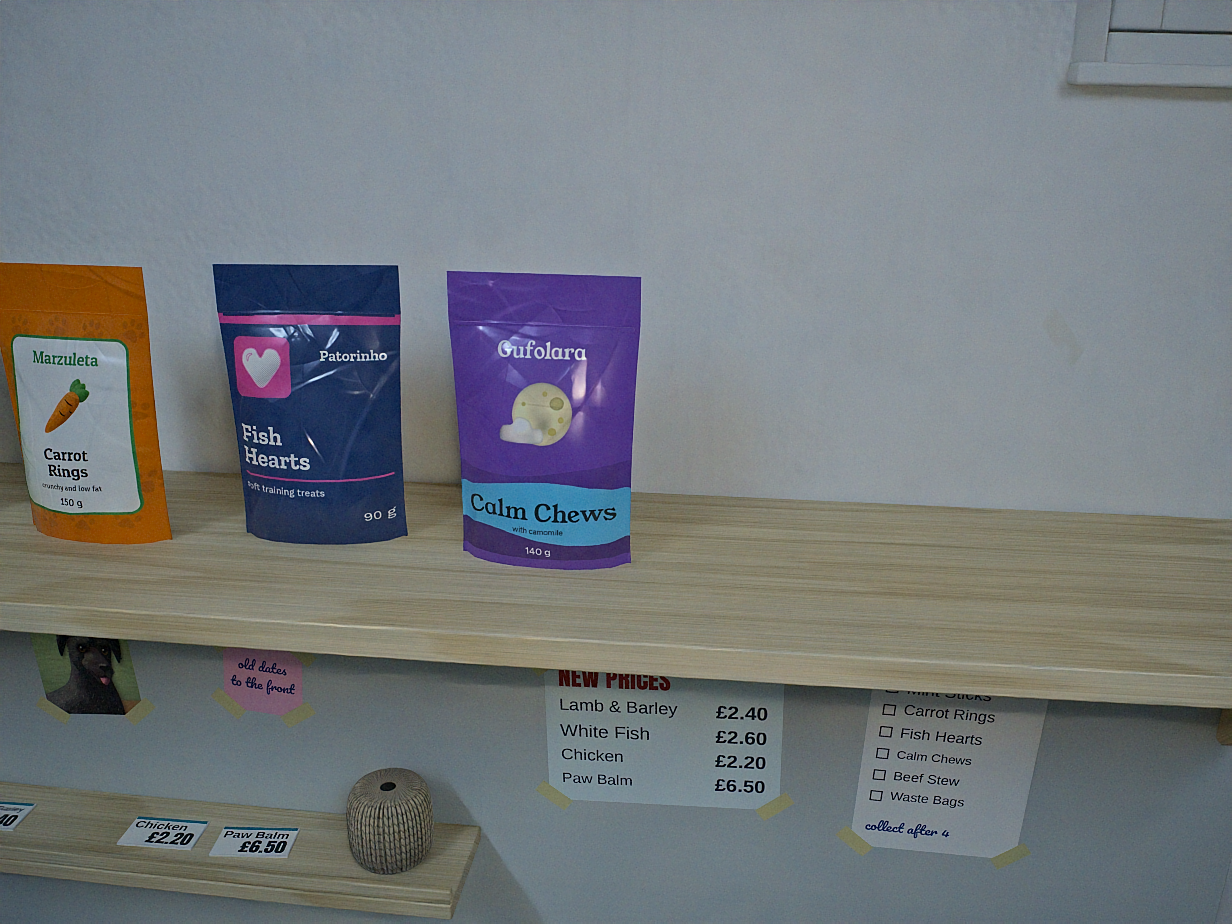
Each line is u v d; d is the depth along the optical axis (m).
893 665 0.593
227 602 0.651
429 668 0.915
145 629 0.642
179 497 0.835
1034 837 0.901
